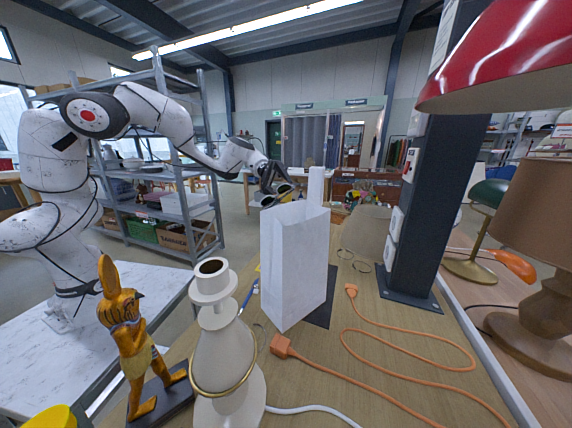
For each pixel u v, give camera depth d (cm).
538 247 34.4
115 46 471.0
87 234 262.7
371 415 28.3
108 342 50.4
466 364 35.0
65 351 48.2
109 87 170.9
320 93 520.2
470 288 64.1
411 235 45.5
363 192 107.9
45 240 42.2
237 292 52.0
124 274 77.1
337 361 35.4
